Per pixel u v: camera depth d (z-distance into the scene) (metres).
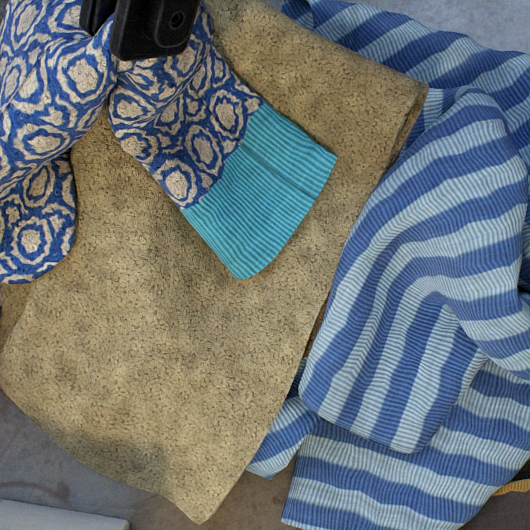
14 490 0.413
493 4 0.428
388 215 0.356
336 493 0.409
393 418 0.386
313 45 0.378
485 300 0.358
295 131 0.389
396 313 0.389
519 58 0.415
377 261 0.369
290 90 0.390
